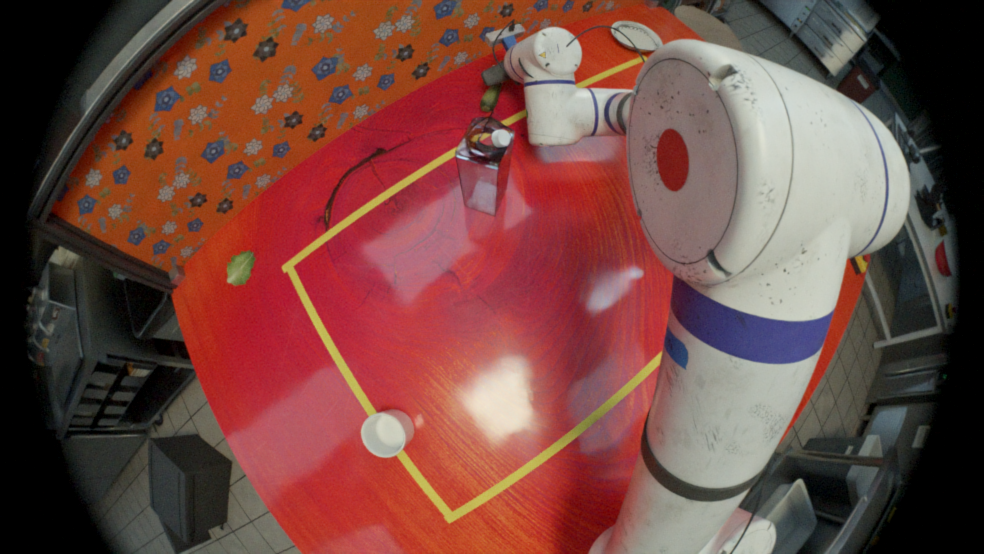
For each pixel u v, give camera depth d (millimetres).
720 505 192
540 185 786
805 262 118
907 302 1259
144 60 262
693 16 1106
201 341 692
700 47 108
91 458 713
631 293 728
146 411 1147
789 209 101
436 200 776
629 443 653
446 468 642
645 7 989
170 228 614
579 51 576
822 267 116
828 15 1410
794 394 147
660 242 177
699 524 205
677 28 964
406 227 760
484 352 699
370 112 825
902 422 787
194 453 1101
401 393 678
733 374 157
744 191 105
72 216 309
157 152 446
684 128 135
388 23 613
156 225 568
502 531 608
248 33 416
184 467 937
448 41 764
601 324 713
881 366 1303
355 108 779
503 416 669
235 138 594
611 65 889
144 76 299
